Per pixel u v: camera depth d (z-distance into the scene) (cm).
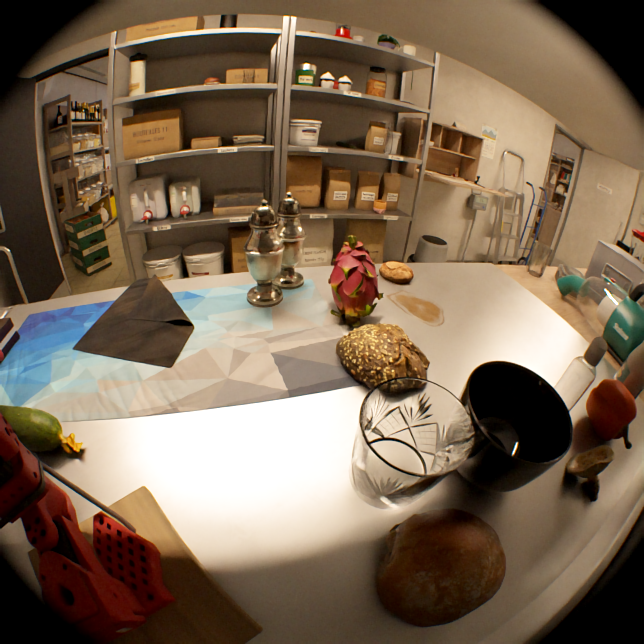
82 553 9.4
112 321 38.4
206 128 161.0
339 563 17.3
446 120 195.7
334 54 138.6
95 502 14.4
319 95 143.7
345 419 29.1
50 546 8.1
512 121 203.4
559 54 9.1
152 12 10.1
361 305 40.8
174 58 121.2
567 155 378.6
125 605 8.5
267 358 35.4
